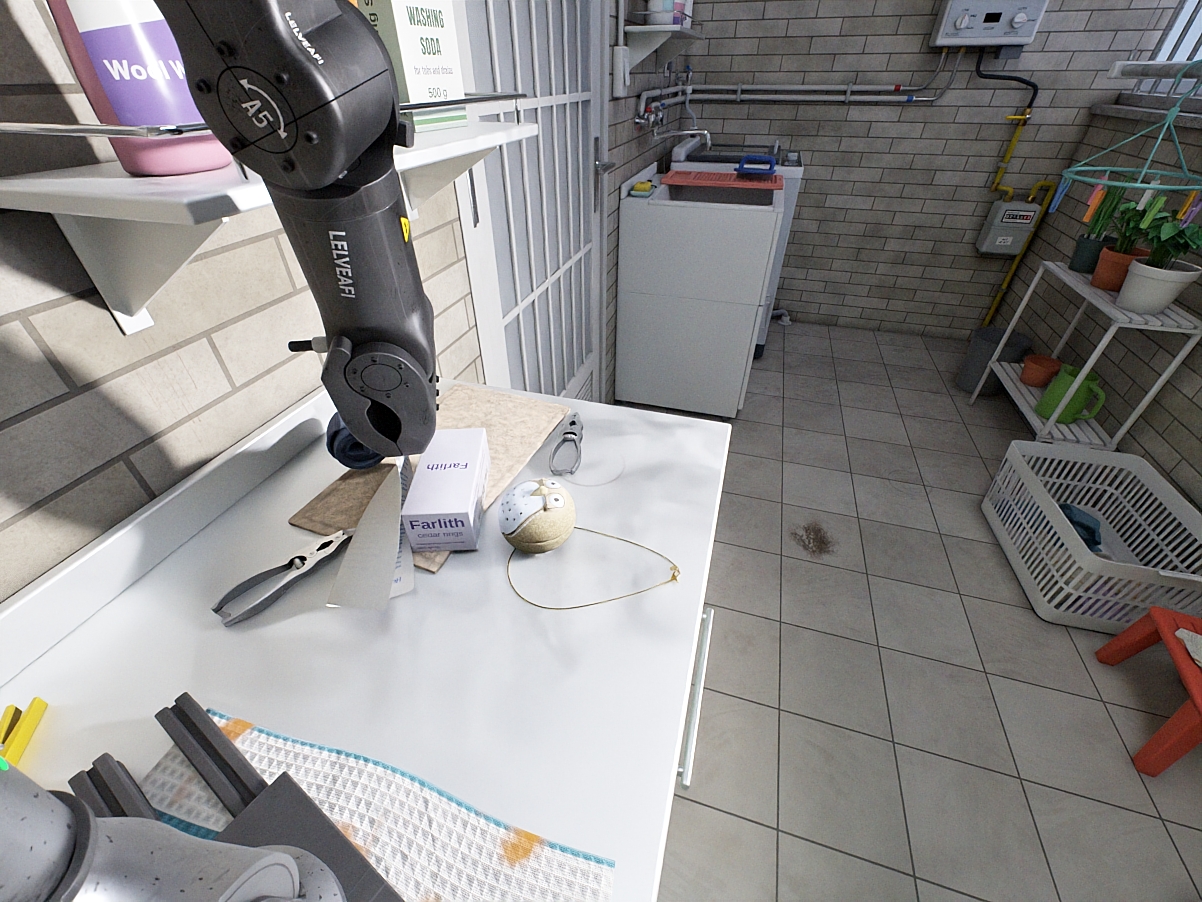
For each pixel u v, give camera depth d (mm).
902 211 2560
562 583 443
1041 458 1618
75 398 394
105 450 419
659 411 2243
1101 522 1628
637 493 537
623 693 365
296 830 276
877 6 2163
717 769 1095
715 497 532
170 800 310
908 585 1483
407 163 434
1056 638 1343
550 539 444
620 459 584
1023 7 1939
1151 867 958
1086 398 1706
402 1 499
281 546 479
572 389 1671
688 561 463
